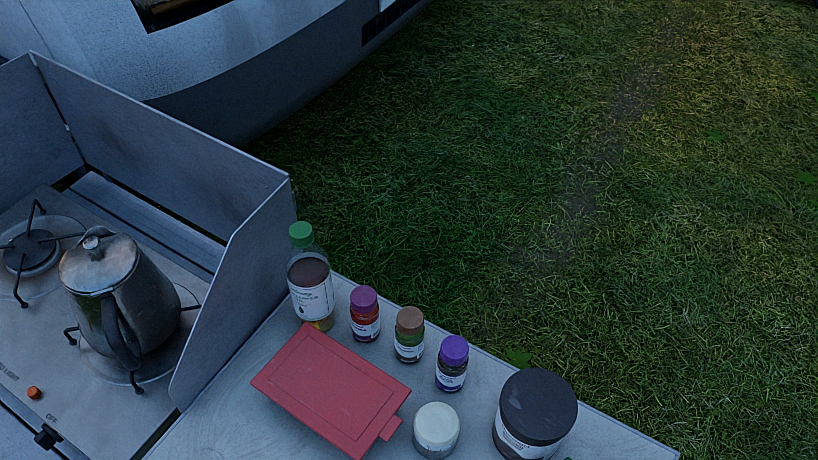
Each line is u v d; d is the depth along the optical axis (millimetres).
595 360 1791
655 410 1694
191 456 795
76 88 1036
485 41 2903
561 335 1849
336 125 2459
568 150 2400
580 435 828
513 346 1821
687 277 1999
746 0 3275
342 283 986
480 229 2108
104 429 836
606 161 2368
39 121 1120
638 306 1925
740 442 1630
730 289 1977
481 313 1894
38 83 1083
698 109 2606
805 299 1956
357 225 2104
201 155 948
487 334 1846
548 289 1961
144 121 977
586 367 1780
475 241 2079
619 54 2867
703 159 2390
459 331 1828
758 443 1622
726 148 2442
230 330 865
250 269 848
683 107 2608
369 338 901
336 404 786
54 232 1067
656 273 2009
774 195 2272
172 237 1167
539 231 2120
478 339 1833
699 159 2388
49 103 1120
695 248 2080
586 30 2998
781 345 1839
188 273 1017
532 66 2770
